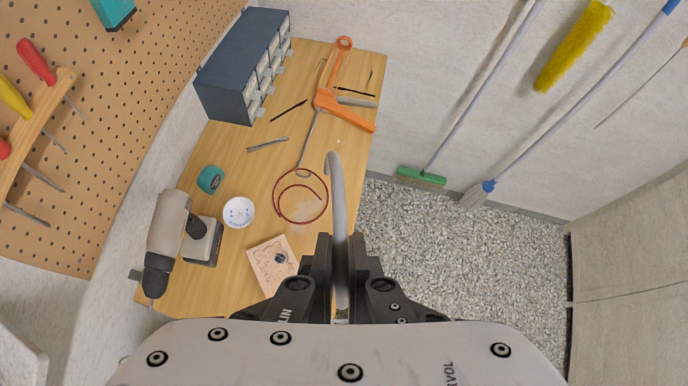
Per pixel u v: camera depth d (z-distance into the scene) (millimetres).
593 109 842
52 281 308
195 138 703
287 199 667
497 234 1660
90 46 289
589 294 1297
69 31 245
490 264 1576
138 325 561
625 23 523
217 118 731
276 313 79
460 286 1510
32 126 209
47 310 294
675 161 858
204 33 565
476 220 1688
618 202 1258
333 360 51
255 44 680
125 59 367
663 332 726
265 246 587
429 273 1530
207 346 53
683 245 752
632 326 921
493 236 1653
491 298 1490
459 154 1335
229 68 638
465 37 780
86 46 282
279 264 578
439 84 983
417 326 64
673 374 577
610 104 789
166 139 576
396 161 1524
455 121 1137
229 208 626
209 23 570
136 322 552
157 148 550
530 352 50
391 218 1648
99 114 347
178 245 415
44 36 210
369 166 1635
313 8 809
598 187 1244
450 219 1677
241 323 64
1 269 212
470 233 1649
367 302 91
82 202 346
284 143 729
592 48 645
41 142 252
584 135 971
